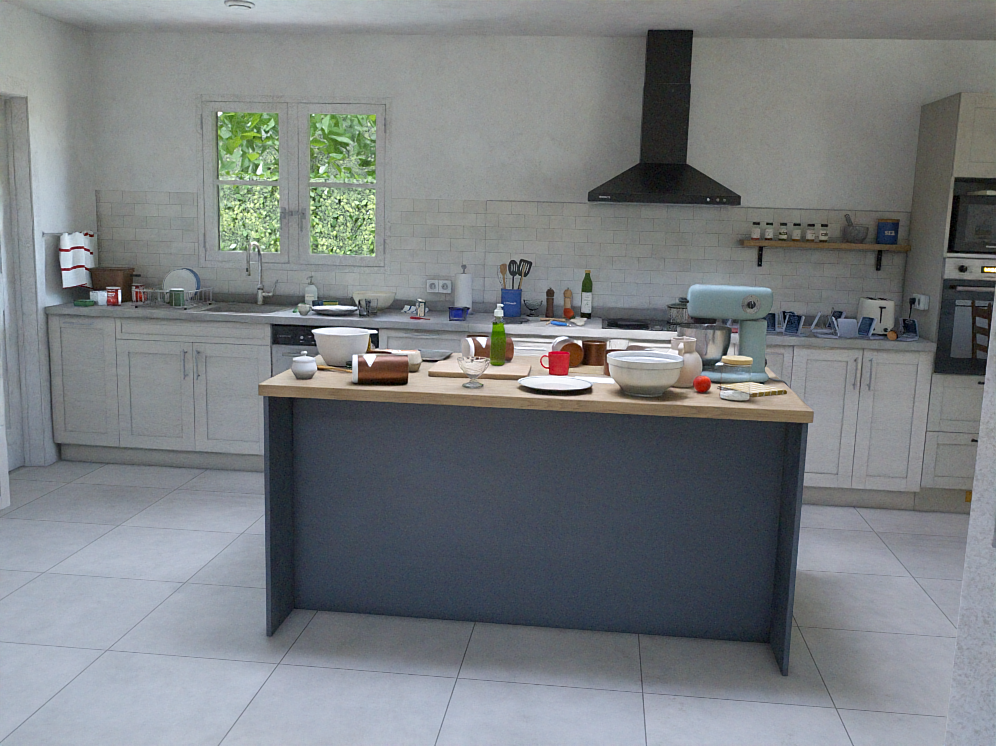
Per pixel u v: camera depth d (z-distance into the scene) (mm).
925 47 5157
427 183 5564
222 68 5586
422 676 3080
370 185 5614
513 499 3410
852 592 3886
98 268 5552
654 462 3333
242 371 5247
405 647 3281
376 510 3473
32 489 4948
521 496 3405
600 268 5526
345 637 3344
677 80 5090
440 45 5431
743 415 3011
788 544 3146
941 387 4844
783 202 5365
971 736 1730
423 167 5551
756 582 3362
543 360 3860
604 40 5331
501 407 3093
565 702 2942
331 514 3494
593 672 3140
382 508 3469
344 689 2982
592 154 5436
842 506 5062
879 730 2832
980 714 1718
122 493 4924
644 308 5535
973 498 1679
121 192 5769
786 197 5359
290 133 5604
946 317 4764
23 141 5093
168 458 5443
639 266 5500
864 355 4860
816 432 4956
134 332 5279
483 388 3206
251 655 3190
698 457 3313
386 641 3322
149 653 3183
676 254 5467
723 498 3327
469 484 3419
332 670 3102
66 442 5420
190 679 3017
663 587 3402
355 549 3506
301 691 2962
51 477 5172
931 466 4912
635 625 3435
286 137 5610
